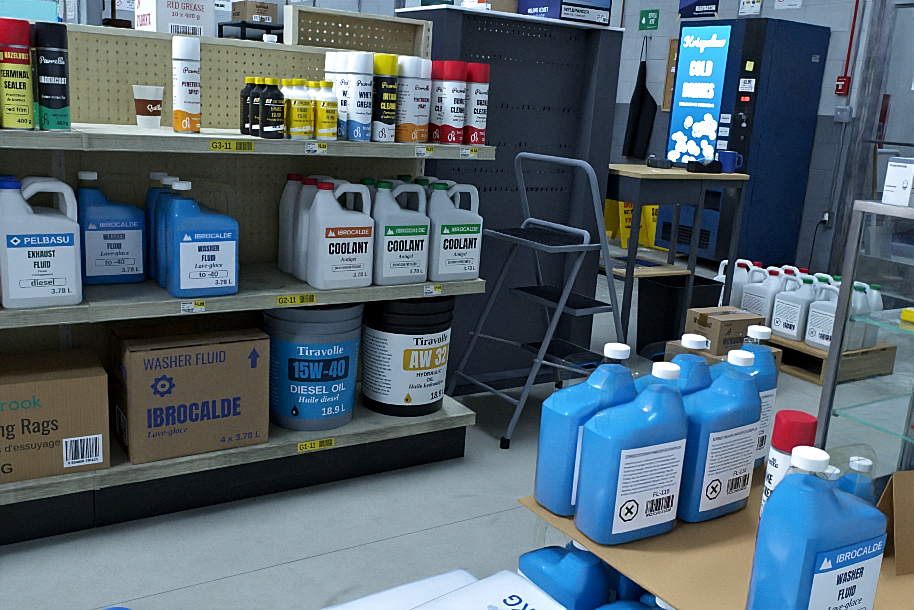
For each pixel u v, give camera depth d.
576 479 1.519
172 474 2.290
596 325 4.714
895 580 1.404
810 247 6.694
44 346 2.505
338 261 2.413
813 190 6.637
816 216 6.631
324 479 2.603
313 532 2.316
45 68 1.932
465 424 2.783
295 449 2.473
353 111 2.353
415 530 2.364
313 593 2.037
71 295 2.066
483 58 3.254
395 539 2.309
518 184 3.248
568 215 3.651
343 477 2.637
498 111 3.344
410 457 2.755
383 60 2.360
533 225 3.564
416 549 2.266
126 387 2.235
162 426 2.268
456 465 2.799
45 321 2.037
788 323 4.101
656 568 1.391
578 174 3.583
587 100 3.505
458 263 2.633
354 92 2.341
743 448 1.564
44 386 2.098
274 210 2.712
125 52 2.440
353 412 2.725
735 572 1.395
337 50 2.699
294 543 2.254
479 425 3.155
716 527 1.543
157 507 2.341
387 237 2.486
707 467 1.519
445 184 2.579
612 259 3.987
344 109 2.409
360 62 2.322
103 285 2.296
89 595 1.969
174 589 2.015
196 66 2.193
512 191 3.467
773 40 6.082
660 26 7.833
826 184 6.540
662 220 6.944
